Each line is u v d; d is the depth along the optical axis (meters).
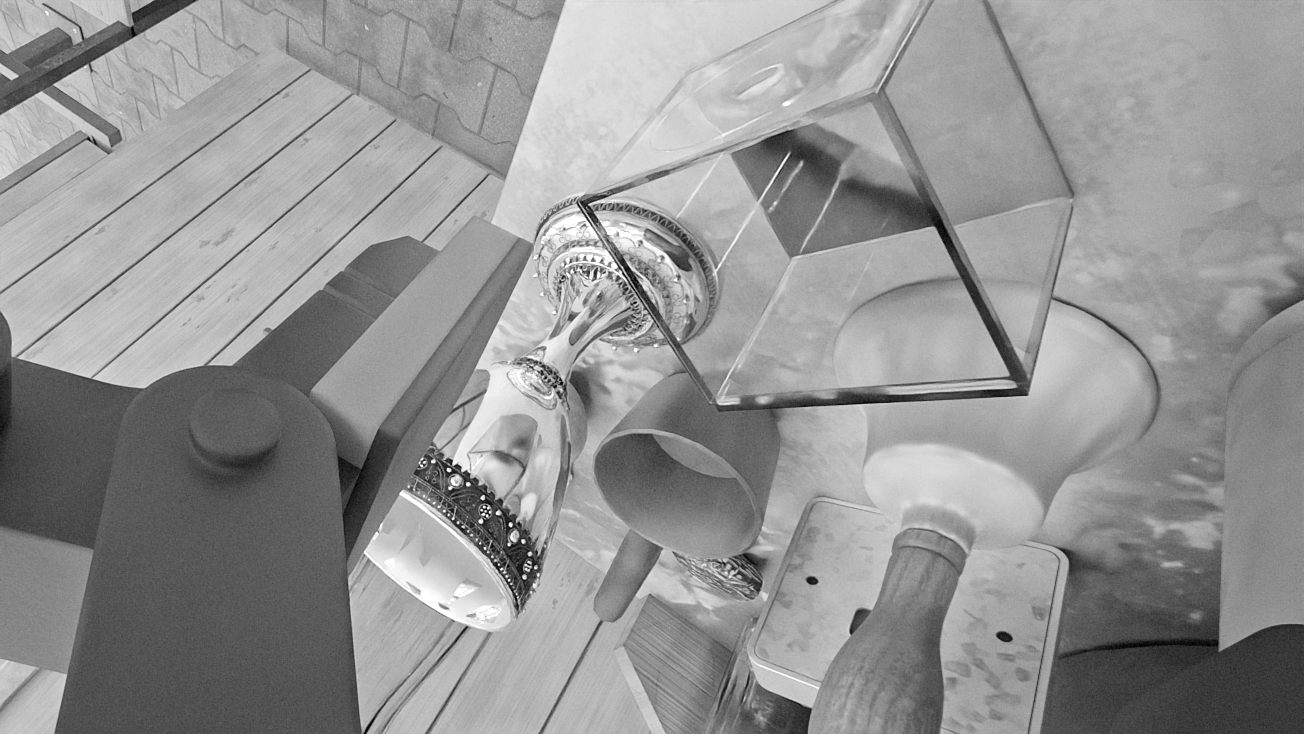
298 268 1.320
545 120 0.288
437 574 0.269
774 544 0.370
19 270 1.258
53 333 1.199
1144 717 0.071
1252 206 0.178
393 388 0.050
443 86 1.461
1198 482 0.227
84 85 2.370
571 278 0.299
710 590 0.433
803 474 0.326
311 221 1.383
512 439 0.229
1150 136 0.181
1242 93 0.167
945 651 0.261
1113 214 0.196
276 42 1.676
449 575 0.268
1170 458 0.227
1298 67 0.159
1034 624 0.256
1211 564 0.241
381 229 1.391
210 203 1.385
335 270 1.327
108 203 1.358
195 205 1.377
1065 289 0.215
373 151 1.503
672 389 0.316
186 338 1.217
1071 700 0.274
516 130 1.420
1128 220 0.195
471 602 0.257
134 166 1.415
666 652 0.459
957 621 0.267
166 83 2.070
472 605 0.256
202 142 1.469
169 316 1.237
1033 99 0.191
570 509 0.471
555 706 0.976
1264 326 0.183
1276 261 0.182
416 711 0.948
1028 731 0.237
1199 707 0.067
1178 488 0.232
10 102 1.315
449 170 1.496
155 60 2.027
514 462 0.225
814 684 0.271
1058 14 0.177
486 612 0.248
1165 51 0.170
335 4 1.494
